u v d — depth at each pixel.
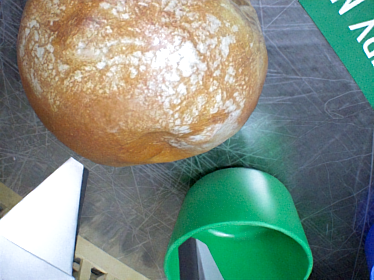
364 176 0.246
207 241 0.273
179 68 0.147
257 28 0.171
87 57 0.145
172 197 0.266
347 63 0.202
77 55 0.146
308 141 0.234
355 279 0.309
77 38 0.143
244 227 0.275
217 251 0.272
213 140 0.173
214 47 0.150
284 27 0.196
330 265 0.299
